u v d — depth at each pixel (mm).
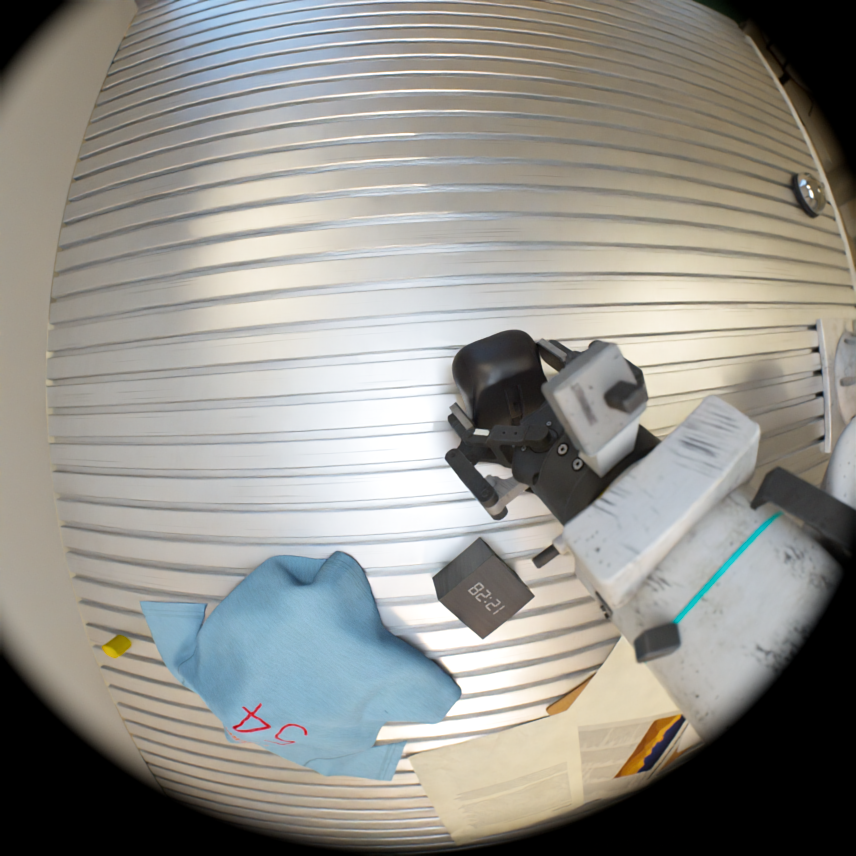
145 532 420
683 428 167
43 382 419
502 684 395
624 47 501
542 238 454
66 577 388
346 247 449
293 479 421
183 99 472
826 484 124
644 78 494
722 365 444
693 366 454
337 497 420
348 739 347
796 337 451
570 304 447
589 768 370
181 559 407
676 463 157
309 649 346
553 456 240
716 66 512
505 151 466
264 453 423
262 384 431
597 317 445
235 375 431
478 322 442
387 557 413
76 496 421
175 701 380
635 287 451
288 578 374
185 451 421
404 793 368
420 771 369
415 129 468
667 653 121
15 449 349
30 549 335
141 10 504
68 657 327
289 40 486
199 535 412
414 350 442
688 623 123
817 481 427
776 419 436
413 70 480
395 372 435
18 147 324
